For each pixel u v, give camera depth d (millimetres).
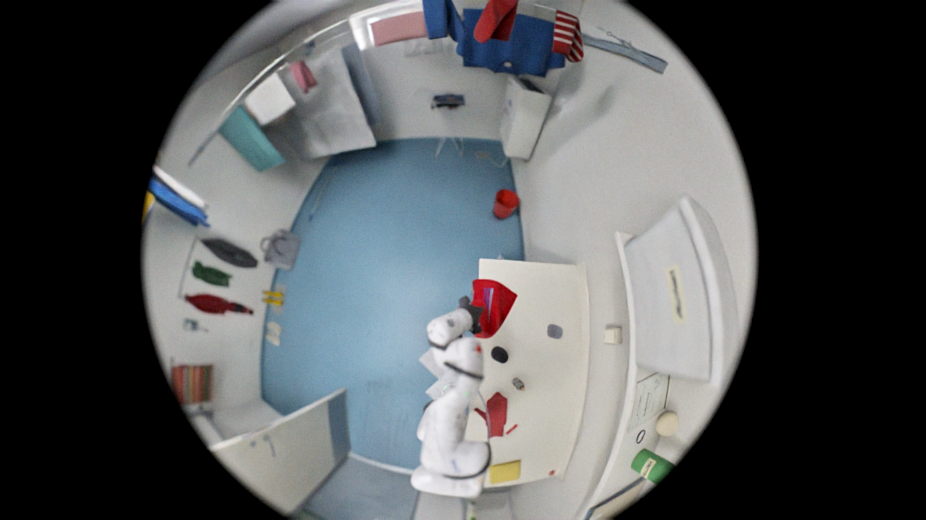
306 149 1619
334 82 894
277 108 571
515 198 1747
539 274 778
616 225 519
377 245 1823
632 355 219
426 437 223
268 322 1466
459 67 1361
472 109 1957
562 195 970
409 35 379
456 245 1789
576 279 757
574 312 695
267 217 1494
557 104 820
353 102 1152
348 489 626
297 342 1400
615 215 521
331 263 1762
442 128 2327
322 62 663
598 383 455
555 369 601
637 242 257
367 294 1621
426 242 1813
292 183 1830
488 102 1812
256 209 1293
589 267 702
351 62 894
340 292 1632
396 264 1733
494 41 393
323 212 2067
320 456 558
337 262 1764
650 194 324
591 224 694
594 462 226
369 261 1755
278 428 387
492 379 612
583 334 633
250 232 1247
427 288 1632
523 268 793
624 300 448
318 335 1448
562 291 739
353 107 1210
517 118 1078
